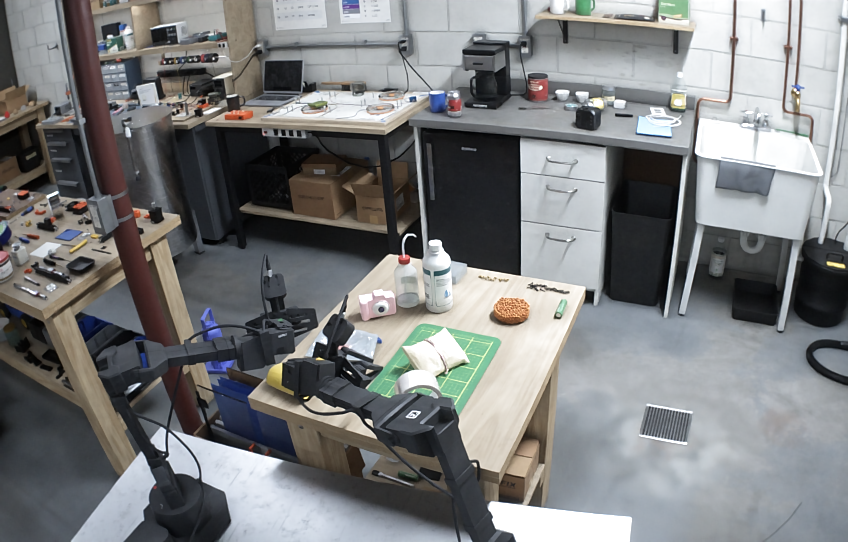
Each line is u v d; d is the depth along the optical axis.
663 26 2.672
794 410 2.326
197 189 3.775
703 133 2.920
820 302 2.731
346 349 1.267
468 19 3.281
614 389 2.587
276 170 3.661
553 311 1.618
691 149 3.119
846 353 2.588
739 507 1.952
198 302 3.395
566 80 3.232
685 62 2.908
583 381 2.650
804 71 2.640
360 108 3.319
